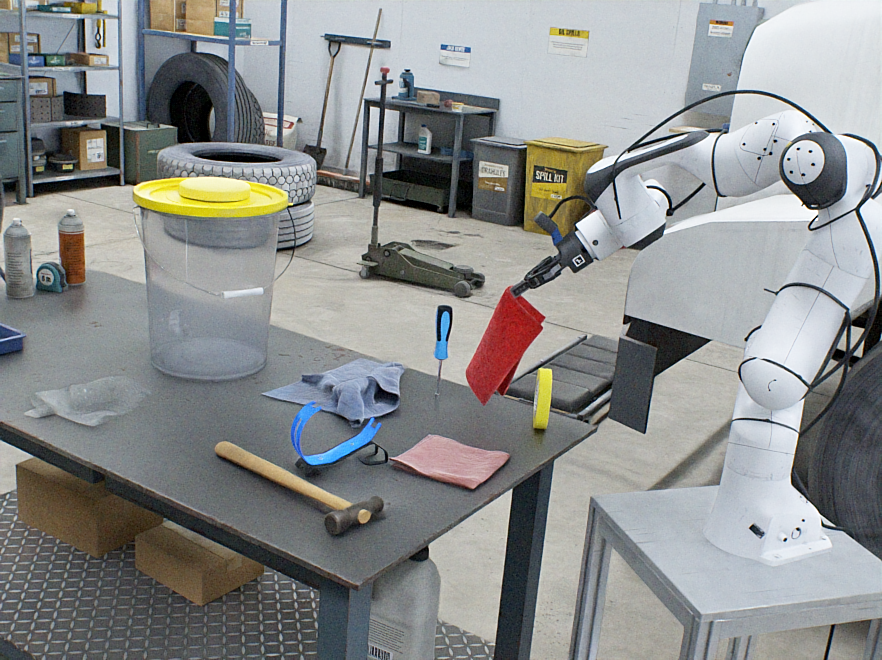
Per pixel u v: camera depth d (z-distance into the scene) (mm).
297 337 2535
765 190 3515
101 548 2560
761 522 1763
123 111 8859
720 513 1811
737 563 1762
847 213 1601
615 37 7768
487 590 3112
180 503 1700
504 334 2086
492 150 7998
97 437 1911
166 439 1926
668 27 7528
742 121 3532
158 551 2454
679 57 7530
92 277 2882
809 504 1823
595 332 5653
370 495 1778
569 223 7778
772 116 1726
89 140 8199
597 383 4541
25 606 2343
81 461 1828
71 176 7985
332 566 1552
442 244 7340
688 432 4409
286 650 2265
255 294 2176
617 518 1882
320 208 8184
